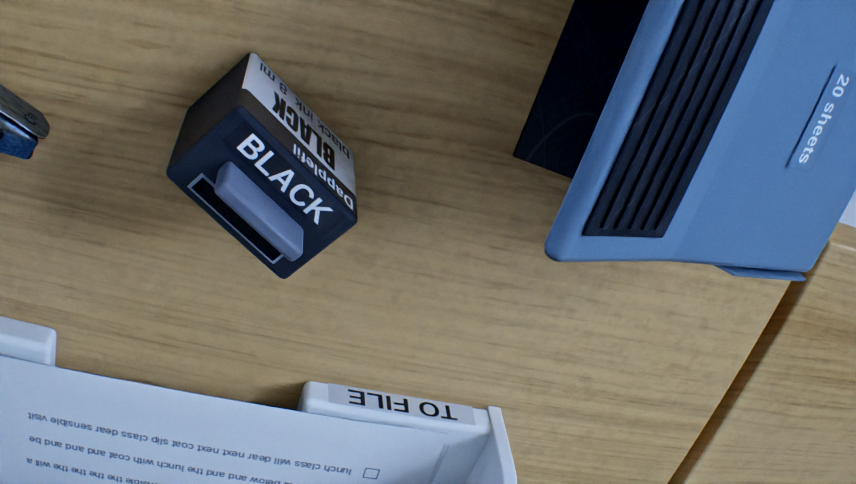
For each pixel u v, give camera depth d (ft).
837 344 1.148
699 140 0.704
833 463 1.293
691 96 0.670
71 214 0.913
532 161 0.931
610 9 0.846
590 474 1.219
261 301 1.000
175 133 0.880
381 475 1.095
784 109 0.738
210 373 1.048
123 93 0.849
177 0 0.807
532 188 0.960
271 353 1.041
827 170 0.809
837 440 1.263
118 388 0.981
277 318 1.015
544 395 1.124
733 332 1.108
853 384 1.198
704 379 1.146
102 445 1.027
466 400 1.113
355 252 0.979
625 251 0.755
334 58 0.858
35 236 0.922
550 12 0.856
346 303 1.014
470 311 1.039
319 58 0.856
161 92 0.854
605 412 1.155
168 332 1.009
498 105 0.904
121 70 0.836
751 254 0.837
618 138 0.668
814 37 0.702
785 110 0.739
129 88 0.847
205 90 0.859
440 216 0.966
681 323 1.088
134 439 1.026
